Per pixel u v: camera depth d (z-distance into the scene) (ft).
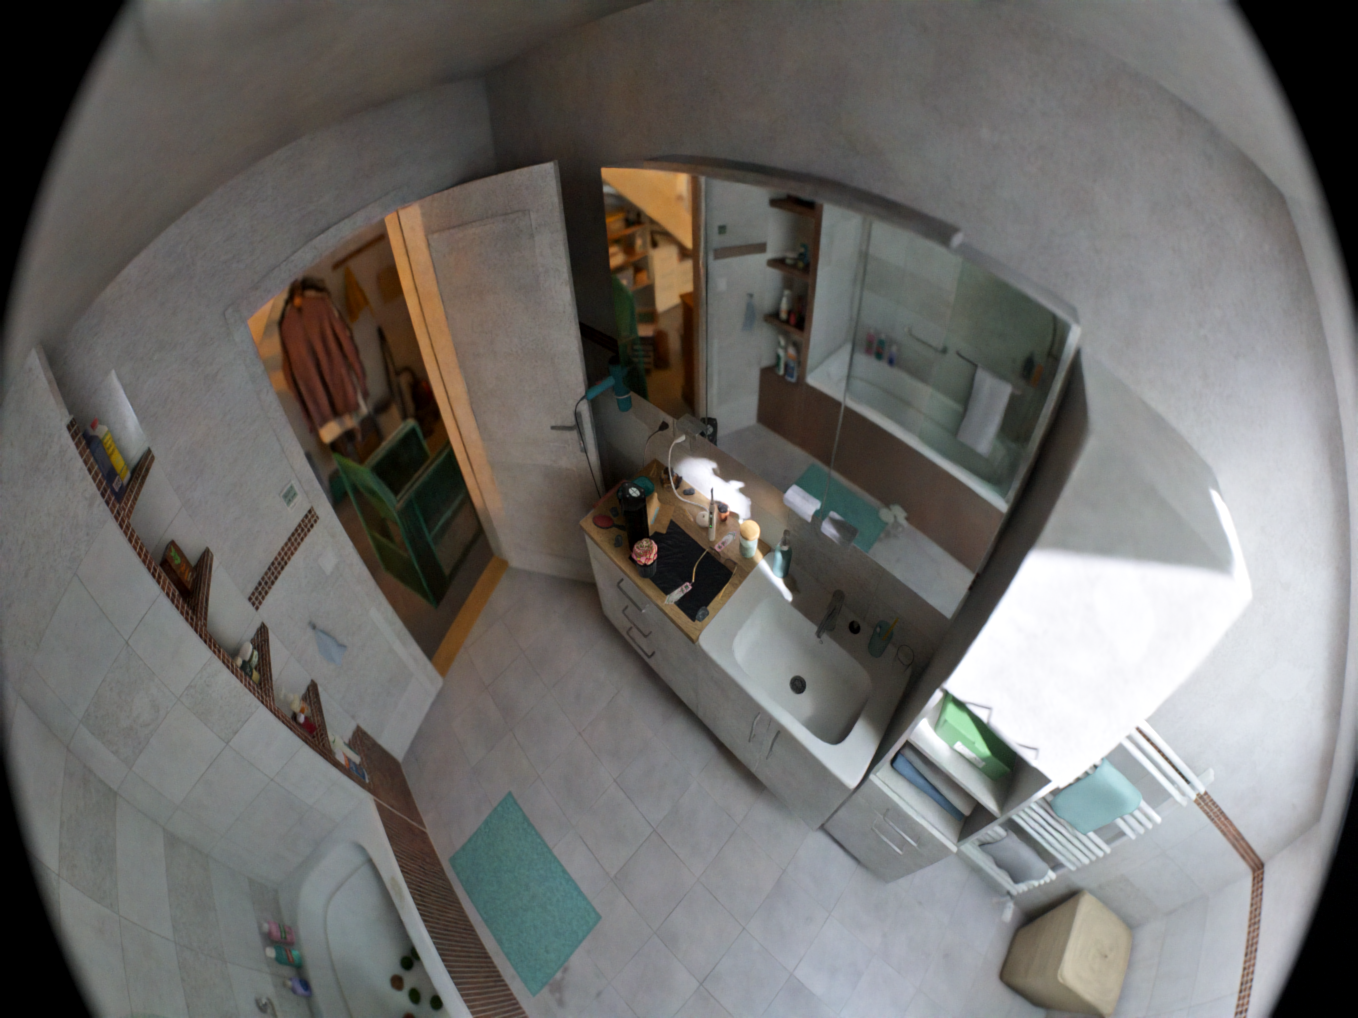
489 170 5.982
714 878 5.724
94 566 1.019
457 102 4.769
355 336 10.268
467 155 5.409
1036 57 1.199
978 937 4.475
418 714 7.088
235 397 2.974
